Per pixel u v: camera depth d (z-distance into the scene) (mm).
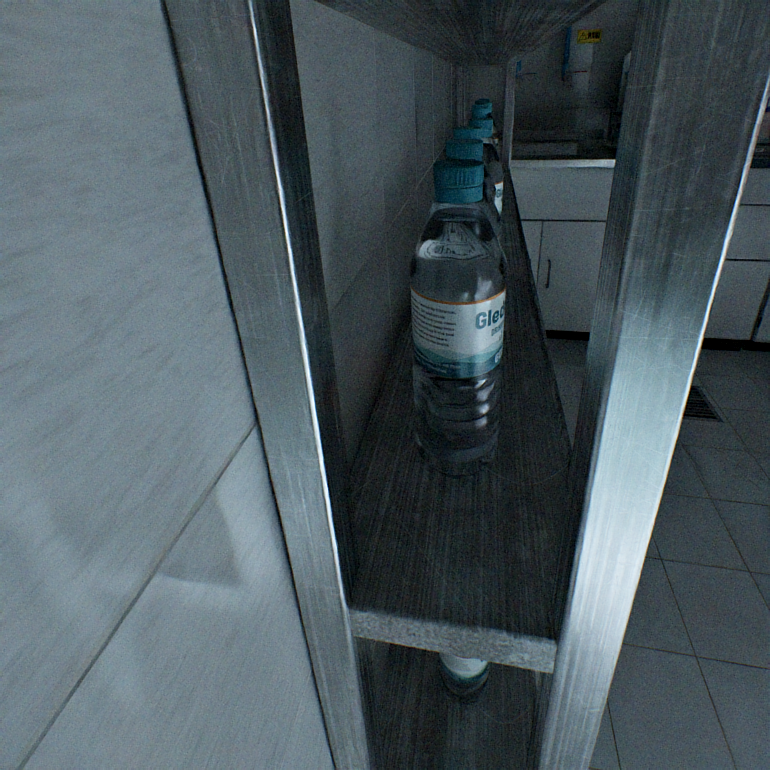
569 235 1808
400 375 436
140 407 129
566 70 1983
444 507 299
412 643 246
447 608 241
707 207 126
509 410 384
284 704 237
